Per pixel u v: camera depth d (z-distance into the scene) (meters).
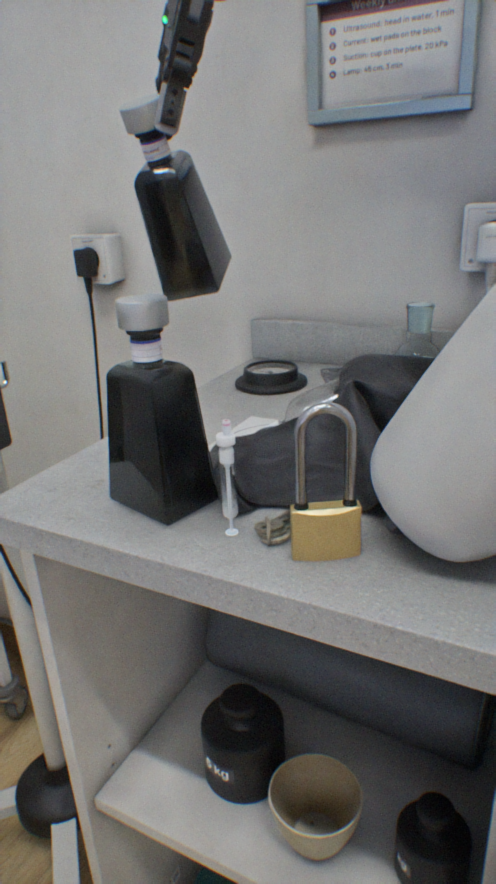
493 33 0.721
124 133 0.993
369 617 0.395
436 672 0.383
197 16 0.497
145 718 0.831
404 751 0.789
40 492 0.584
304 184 0.887
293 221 0.914
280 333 0.955
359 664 0.780
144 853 0.878
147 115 0.548
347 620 0.401
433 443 0.385
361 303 0.909
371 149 0.828
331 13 0.785
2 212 1.175
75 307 1.174
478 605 0.400
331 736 0.816
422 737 0.741
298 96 0.848
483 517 0.380
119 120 0.989
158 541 0.492
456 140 0.777
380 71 0.782
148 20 0.909
